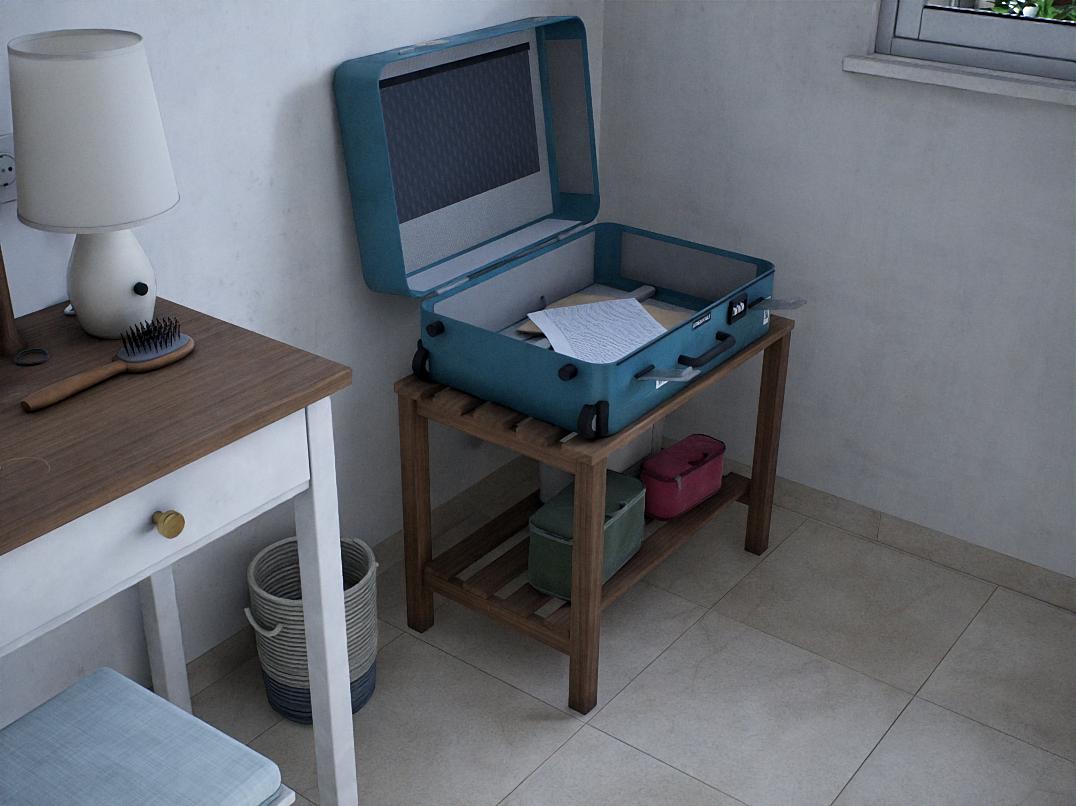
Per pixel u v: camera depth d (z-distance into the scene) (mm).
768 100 2417
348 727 1794
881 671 2248
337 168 2095
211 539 1485
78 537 1322
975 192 2240
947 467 2462
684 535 2356
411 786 1989
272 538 2221
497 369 2019
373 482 2401
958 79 2153
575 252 2423
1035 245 2209
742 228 2550
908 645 2314
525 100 2388
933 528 2528
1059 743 2089
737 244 2570
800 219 2465
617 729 2109
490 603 2192
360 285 2219
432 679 2218
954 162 2243
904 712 2153
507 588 2460
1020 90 2099
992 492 2424
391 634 2329
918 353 2414
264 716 2129
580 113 2418
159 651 1989
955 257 2304
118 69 1463
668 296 2445
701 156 2548
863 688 2207
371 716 2132
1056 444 2313
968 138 2213
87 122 1460
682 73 2508
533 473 2843
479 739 2085
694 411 2785
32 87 1449
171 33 1767
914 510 2540
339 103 2023
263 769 1377
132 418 1433
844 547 2597
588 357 2183
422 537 2246
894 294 2401
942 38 2213
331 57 2016
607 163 2692
